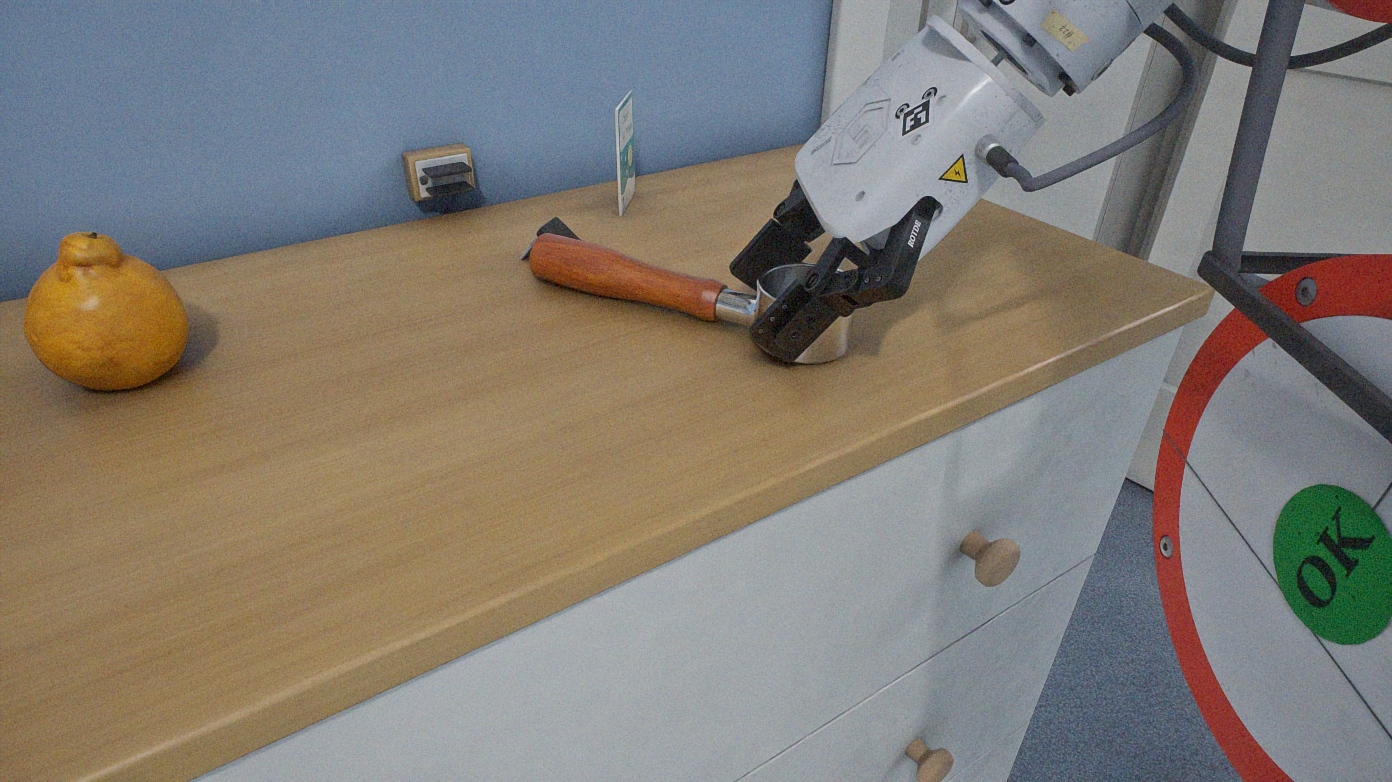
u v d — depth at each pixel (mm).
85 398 430
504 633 330
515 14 625
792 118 820
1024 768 1115
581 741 406
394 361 465
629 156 660
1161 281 569
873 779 653
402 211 648
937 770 639
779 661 479
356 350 475
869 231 394
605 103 701
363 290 537
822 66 811
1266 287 176
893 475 452
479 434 410
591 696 393
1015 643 688
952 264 586
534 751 388
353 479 379
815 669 509
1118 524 1522
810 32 784
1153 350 566
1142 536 1496
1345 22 1137
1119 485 651
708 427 418
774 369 465
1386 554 146
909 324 512
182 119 539
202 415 419
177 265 578
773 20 755
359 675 298
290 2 542
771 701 496
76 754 264
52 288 400
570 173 713
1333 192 1221
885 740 628
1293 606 168
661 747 450
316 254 582
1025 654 716
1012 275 573
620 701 408
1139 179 1576
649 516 362
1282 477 171
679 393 443
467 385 446
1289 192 1263
